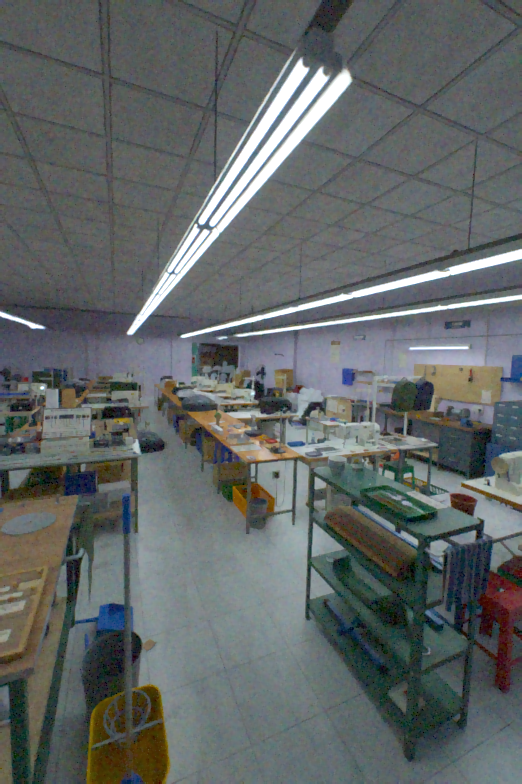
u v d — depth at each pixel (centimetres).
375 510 166.7
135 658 174.0
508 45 167.5
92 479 348.0
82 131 241.2
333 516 206.0
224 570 278.3
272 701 173.5
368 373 795.3
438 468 547.1
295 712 168.5
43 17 159.8
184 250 231.9
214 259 555.3
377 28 160.3
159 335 1385.2
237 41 168.9
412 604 146.4
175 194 332.3
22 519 182.8
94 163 282.3
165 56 179.0
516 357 500.6
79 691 176.0
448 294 602.1
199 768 144.6
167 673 187.2
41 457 307.1
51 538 165.9
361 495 181.4
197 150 260.5
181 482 467.2
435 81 190.3
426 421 565.0
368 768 146.2
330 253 505.7
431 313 631.5
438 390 618.9
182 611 232.7
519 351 497.3
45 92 206.1
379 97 203.0
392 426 727.9
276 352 1249.4
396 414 625.4
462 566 139.7
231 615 230.3
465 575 140.2
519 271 496.1
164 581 262.9
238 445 381.8
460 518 157.9
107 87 200.4
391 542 174.2
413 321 673.5
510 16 153.2
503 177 286.7
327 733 159.4
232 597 247.5
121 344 1330.7
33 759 129.7
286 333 1148.8
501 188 304.9
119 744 137.1
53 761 145.7
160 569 277.4
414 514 159.8
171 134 242.3
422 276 287.3
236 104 211.7
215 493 433.1
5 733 138.2
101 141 252.6
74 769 143.1
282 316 1201.3
